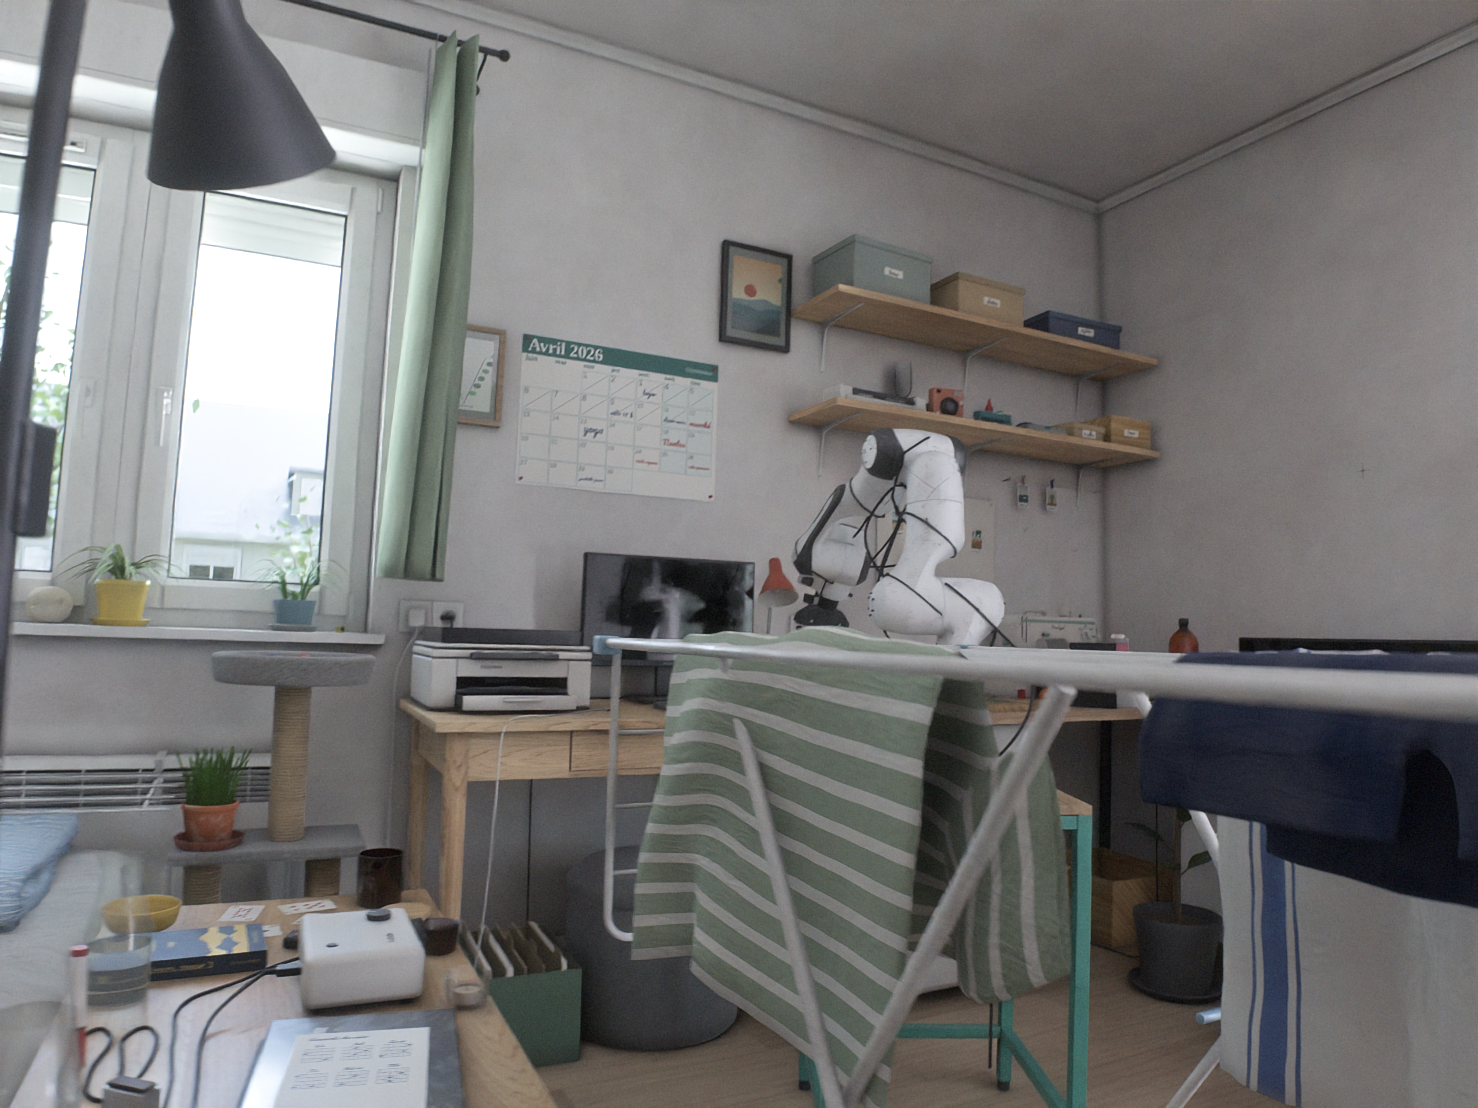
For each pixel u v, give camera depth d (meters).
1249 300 3.070
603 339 2.700
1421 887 0.608
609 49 2.742
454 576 2.466
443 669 2.066
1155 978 2.428
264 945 1.328
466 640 2.114
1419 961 0.716
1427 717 0.573
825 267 2.934
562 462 2.618
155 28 2.111
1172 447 3.316
